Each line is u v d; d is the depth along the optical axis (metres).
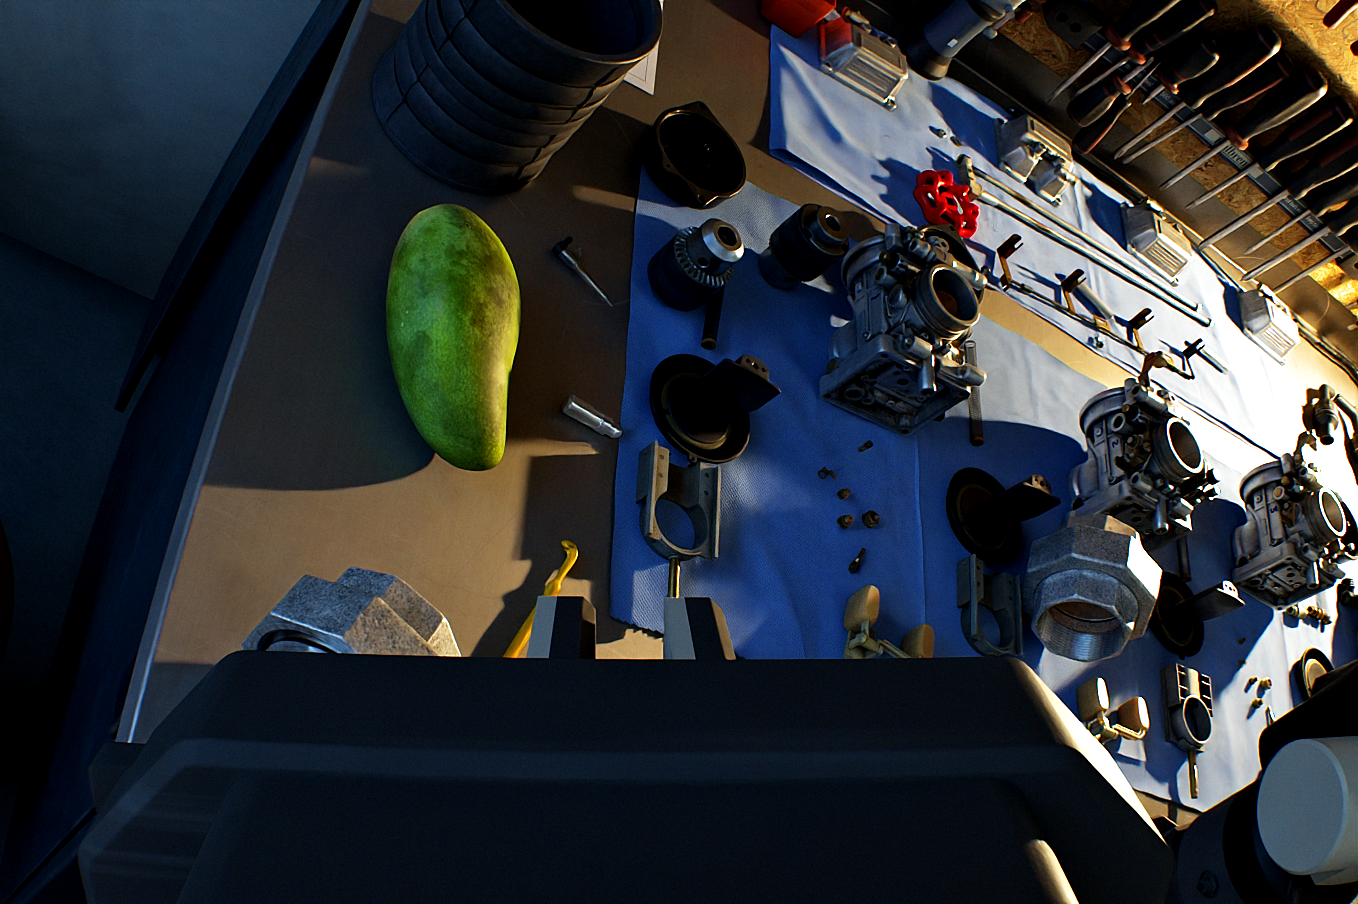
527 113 0.762
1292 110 1.159
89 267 1.632
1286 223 1.303
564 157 0.880
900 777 0.134
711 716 0.142
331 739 0.134
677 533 0.801
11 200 1.530
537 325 0.807
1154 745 0.978
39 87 1.370
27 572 1.440
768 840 0.124
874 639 0.854
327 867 0.116
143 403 1.377
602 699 0.145
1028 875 0.117
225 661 0.151
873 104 1.116
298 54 1.168
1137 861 0.139
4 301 1.551
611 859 0.120
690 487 0.812
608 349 0.831
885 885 0.116
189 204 1.524
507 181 0.824
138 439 1.272
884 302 0.907
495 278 0.725
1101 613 0.945
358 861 0.118
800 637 0.820
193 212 1.535
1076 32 1.145
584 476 0.780
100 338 1.614
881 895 0.115
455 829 0.124
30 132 1.430
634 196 0.902
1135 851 0.138
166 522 0.861
